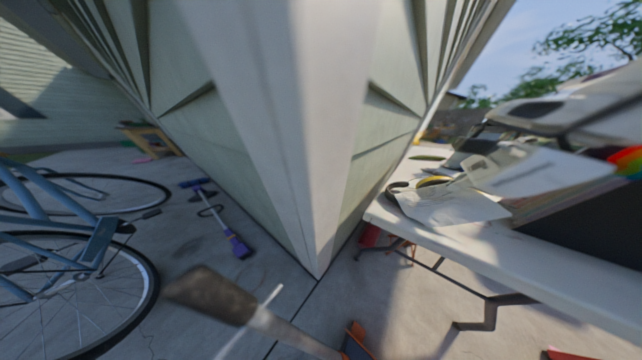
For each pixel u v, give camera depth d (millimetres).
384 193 347
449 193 246
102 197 887
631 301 138
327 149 110
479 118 5820
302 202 148
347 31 70
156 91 435
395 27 129
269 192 215
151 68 302
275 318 172
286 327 185
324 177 131
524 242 206
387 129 297
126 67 534
